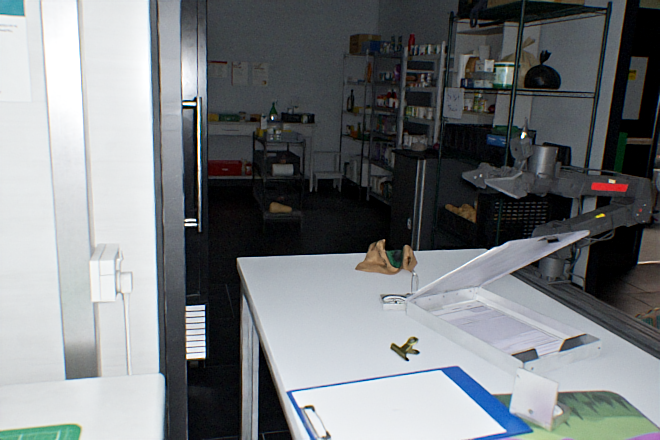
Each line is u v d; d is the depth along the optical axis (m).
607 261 4.806
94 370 1.064
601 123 3.745
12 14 1.006
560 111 4.142
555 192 1.406
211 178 7.721
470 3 3.988
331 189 7.863
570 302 1.361
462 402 0.917
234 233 5.347
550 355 1.031
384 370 1.023
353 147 8.124
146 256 1.162
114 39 1.056
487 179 1.282
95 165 1.098
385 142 7.628
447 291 1.331
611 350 1.144
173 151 1.129
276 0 7.407
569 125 4.050
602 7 3.391
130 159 1.112
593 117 3.539
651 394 0.979
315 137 7.952
